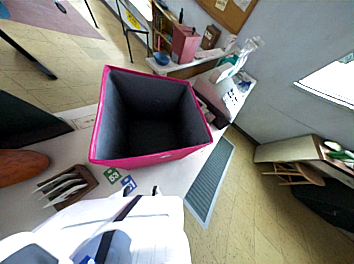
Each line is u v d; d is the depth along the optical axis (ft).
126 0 7.609
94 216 0.474
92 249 0.378
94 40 6.820
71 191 0.873
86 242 0.381
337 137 4.784
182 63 2.038
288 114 5.079
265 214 4.674
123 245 0.388
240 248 3.750
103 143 0.586
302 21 3.802
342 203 4.837
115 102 0.920
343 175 4.110
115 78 0.916
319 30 3.743
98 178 1.112
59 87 4.491
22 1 6.224
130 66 6.834
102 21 8.229
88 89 4.863
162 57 1.814
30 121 1.083
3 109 0.947
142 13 6.641
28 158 0.973
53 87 4.419
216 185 4.515
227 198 4.404
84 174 1.005
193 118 1.067
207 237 3.531
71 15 7.161
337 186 5.207
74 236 0.419
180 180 1.370
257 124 6.160
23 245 0.251
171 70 1.874
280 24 4.004
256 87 5.181
